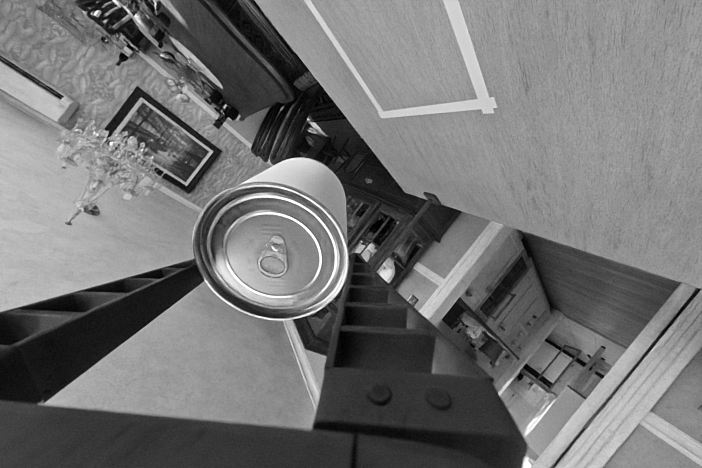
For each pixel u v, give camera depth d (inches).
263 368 74.10
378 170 90.66
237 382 62.96
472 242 70.94
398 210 73.81
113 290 4.07
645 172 13.99
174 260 90.77
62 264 57.29
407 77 20.45
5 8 98.90
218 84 72.42
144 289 3.81
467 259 68.66
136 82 123.60
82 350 2.99
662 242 17.14
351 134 121.06
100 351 3.19
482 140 20.70
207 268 5.11
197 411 49.84
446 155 26.30
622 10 9.53
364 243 81.24
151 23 59.20
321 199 4.75
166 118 133.35
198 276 5.02
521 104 15.62
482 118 18.72
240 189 4.39
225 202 4.49
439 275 72.53
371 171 92.95
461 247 72.45
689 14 8.57
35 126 105.08
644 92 11.11
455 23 14.17
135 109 126.51
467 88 17.36
